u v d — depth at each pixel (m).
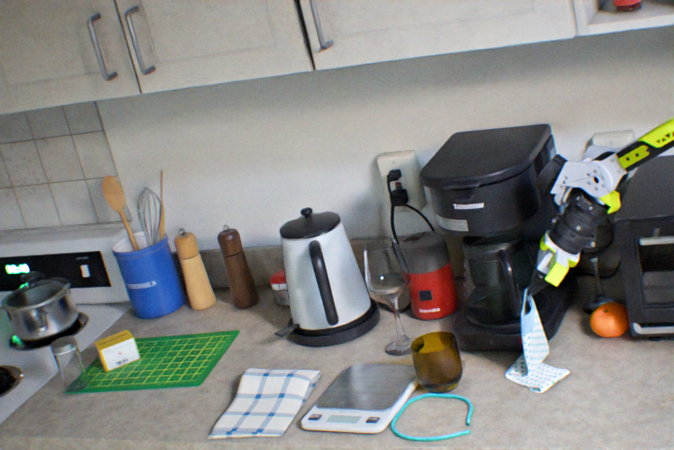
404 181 2.368
